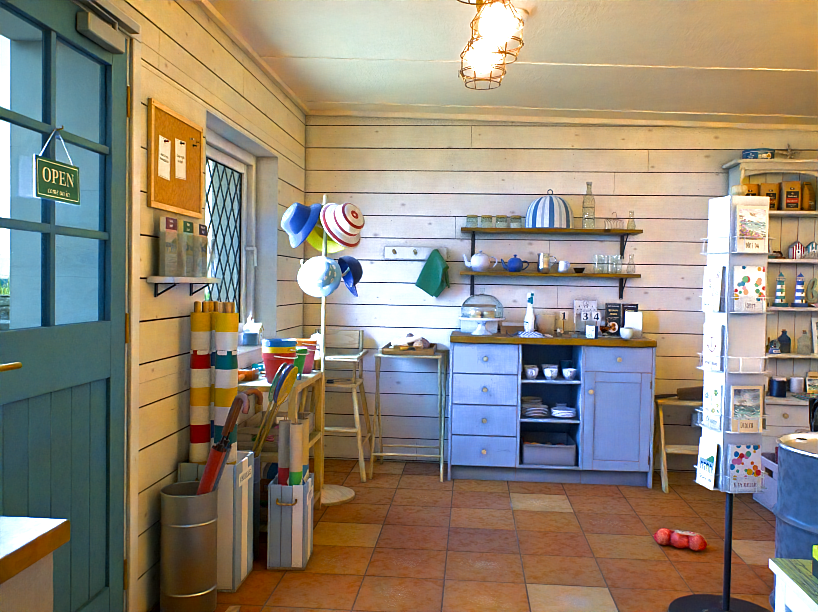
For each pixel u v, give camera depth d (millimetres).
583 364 4526
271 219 4391
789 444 2422
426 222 5028
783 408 4472
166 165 2760
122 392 2476
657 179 4903
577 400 4681
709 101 4328
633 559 3346
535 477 4628
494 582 3056
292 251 4773
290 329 4764
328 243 4386
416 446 4917
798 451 2247
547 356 4980
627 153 4913
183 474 2909
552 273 4752
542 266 4813
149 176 2626
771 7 2886
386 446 4933
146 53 2605
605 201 4934
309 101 4792
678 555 3403
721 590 3017
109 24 2337
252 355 3945
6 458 1881
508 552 3402
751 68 3663
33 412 1993
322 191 5077
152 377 2708
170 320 2860
